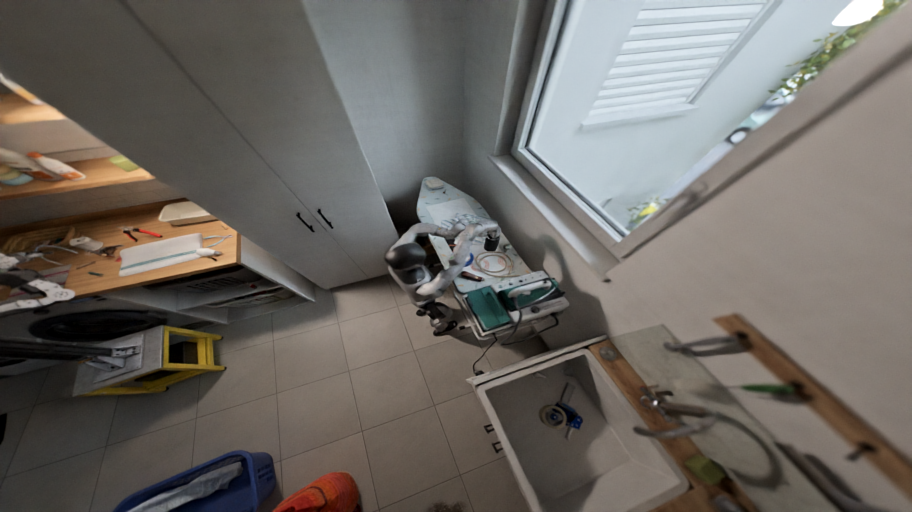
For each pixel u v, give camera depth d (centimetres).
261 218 125.1
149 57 66.5
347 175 118.0
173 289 153.4
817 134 42.4
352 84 128.8
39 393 170.5
